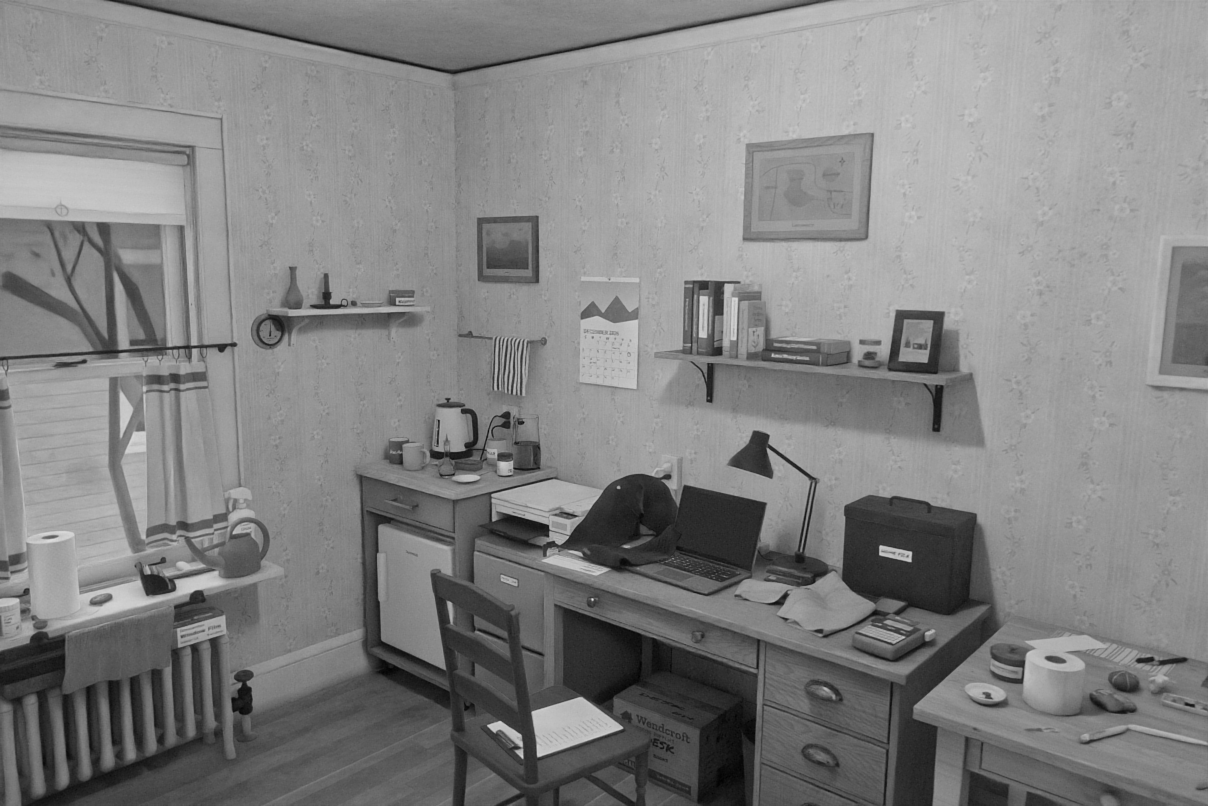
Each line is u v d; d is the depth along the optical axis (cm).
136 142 285.9
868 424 273.4
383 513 352.1
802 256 281.6
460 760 240.6
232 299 312.0
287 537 341.4
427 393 384.3
